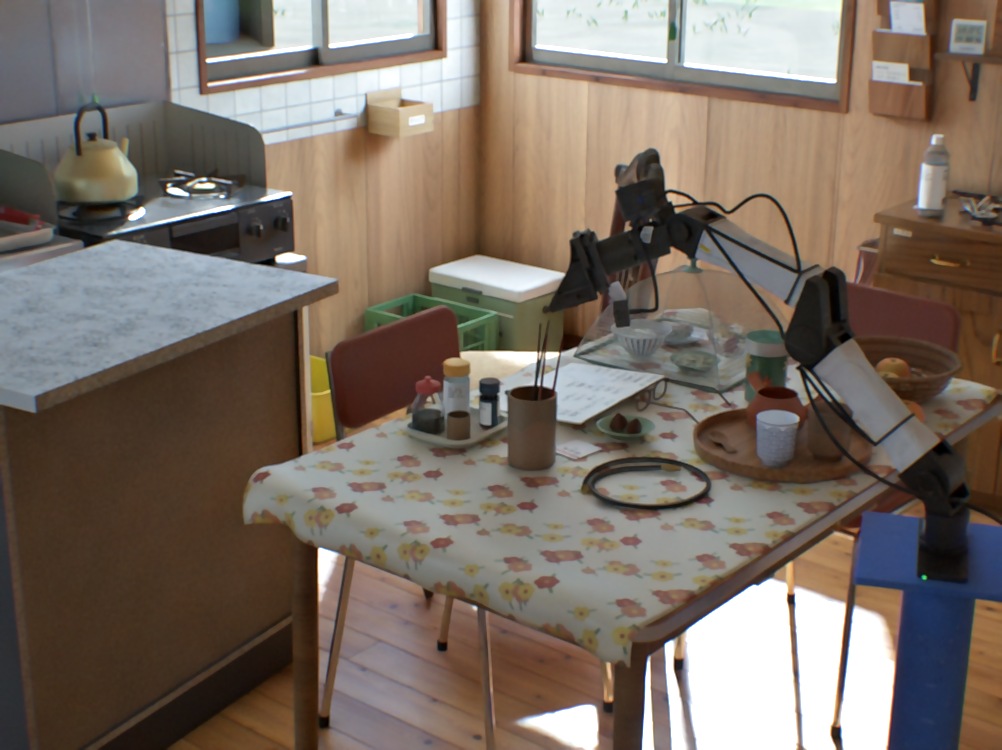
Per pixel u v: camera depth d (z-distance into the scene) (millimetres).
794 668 3376
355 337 2926
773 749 3077
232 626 3192
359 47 4930
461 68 5290
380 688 3282
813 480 2531
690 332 3213
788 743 3098
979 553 2285
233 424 3082
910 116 4394
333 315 5057
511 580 2184
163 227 3739
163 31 4294
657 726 3152
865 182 4569
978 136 4322
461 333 4953
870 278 4368
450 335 3138
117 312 2901
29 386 2514
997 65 4240
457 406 2754
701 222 2341
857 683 3319
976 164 4345
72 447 2710
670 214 2414
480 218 5533
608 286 2431
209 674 3137
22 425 2601
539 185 5330
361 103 4954
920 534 2301
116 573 2862
